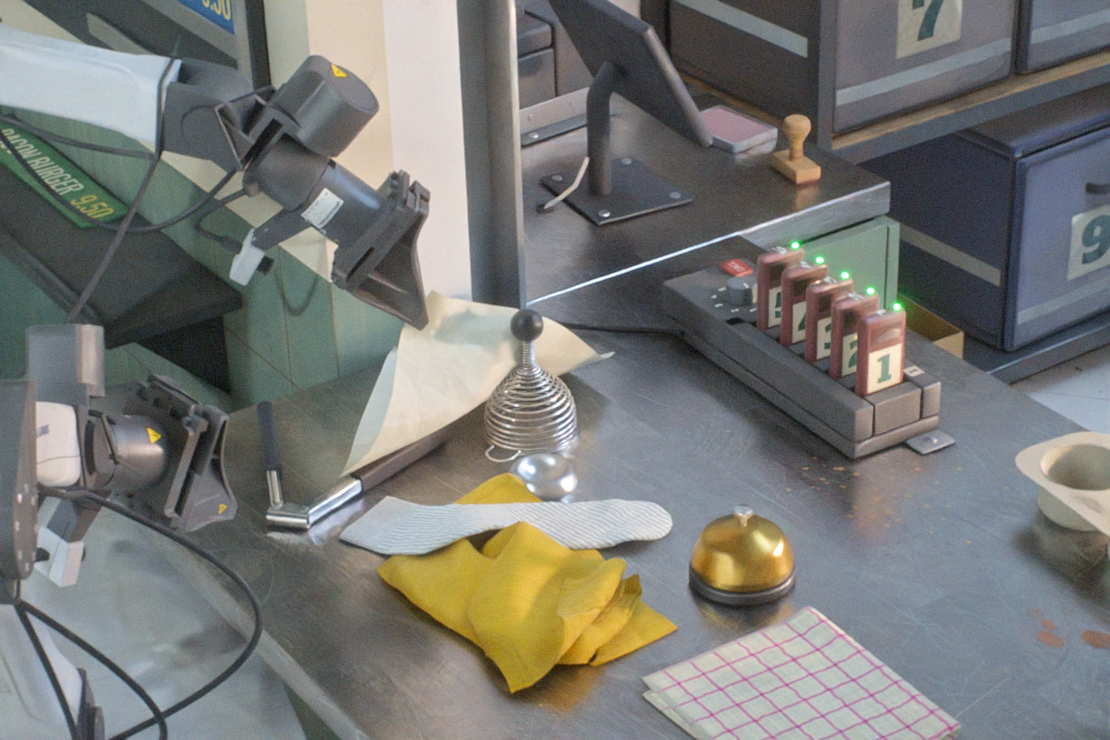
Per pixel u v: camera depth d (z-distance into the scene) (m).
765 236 2.475
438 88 2.066
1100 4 3.635
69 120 2.544
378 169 2.063
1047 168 3.714
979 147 3.747
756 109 3.525
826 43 3.290
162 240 2.378
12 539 1.336
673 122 2.451
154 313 2.233
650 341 2.238
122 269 2.321
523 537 1.795
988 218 3.779
